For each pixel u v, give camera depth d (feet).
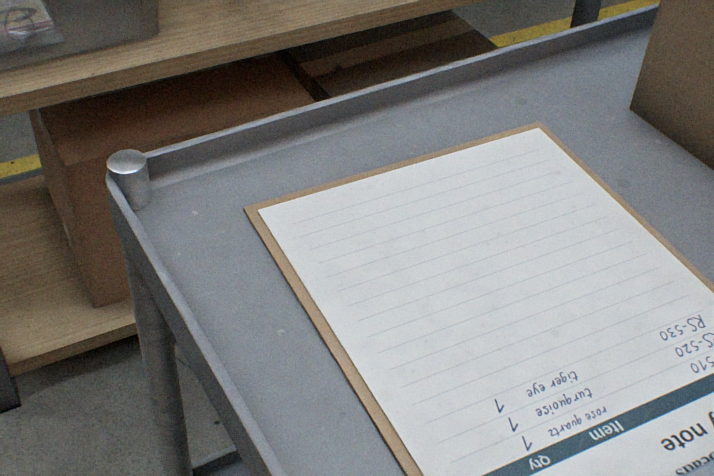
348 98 2.116
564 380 1.607
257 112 4.715
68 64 3.969
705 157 2.090
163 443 2.473
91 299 5.057
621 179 2.047
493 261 1.820
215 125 4.621
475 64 2.261
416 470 1.467
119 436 4.803
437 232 1.876
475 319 1.705
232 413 1.490
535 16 8.192
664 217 1.958
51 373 5.086
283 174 2.016
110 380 5.066
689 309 1.744
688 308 1.746
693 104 2.073
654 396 1.589
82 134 4.527
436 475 1.457
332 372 1.618
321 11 4.384
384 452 1.501
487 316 1.711
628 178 2.051
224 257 1.819
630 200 1.995
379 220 1.896
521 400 1.572
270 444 1.504
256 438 1.426
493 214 1.923
